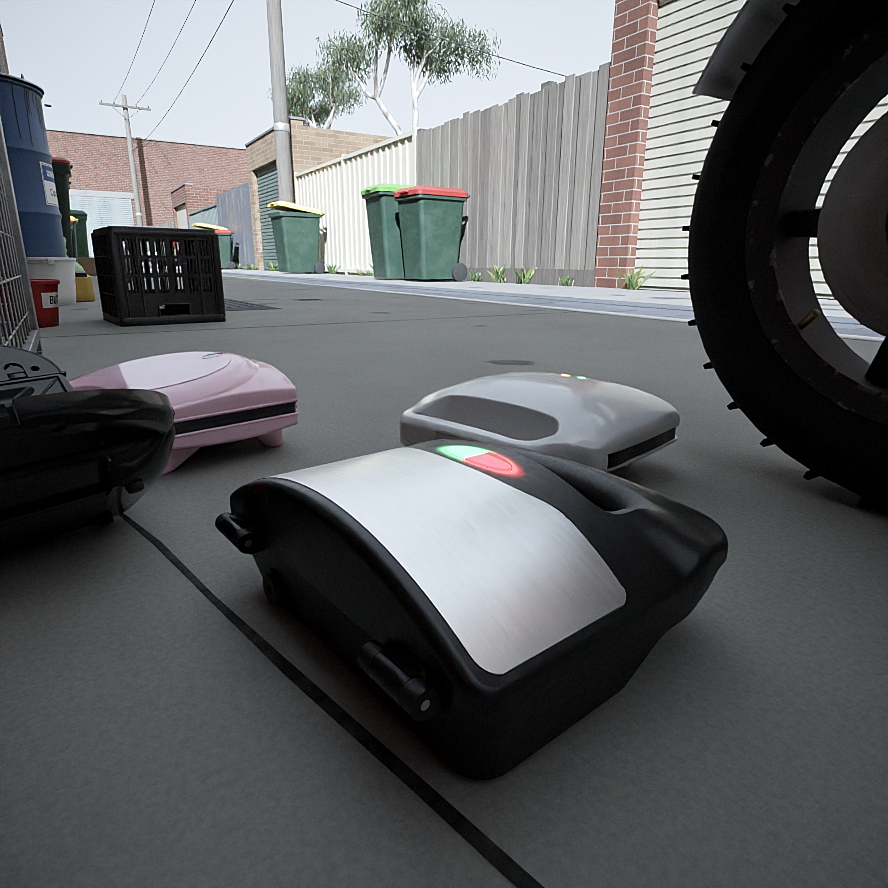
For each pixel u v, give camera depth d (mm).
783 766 246
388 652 226
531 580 244
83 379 641
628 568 268
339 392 948
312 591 293
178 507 501
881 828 220
